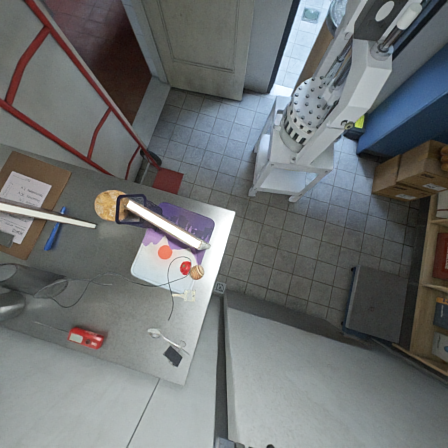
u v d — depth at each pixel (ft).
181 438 1.004
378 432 1.189
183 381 1.302
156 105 4.903
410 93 3.527
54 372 1.166
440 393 2.556
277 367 1.596
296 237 4.424
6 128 1.966
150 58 4.546
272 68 4.286
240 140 4.777
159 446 0.936
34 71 2.056
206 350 1.907
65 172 1.507
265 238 4.415
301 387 1.417
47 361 1.229
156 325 1.353
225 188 4.587
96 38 5.194
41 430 0.860
